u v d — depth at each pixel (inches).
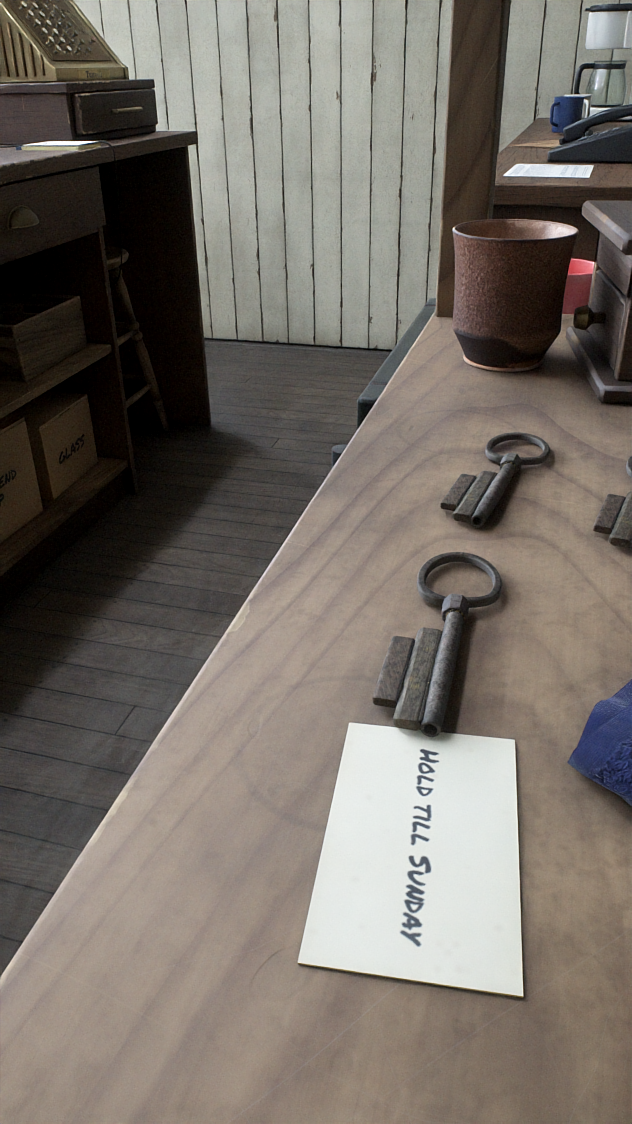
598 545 15.27
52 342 80.41
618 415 20.86
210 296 145.67
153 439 110.16
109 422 91.97
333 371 133.42
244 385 128.25
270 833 9.65
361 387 126.58
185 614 74.75
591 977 8.06
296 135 128.87
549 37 113.73
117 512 92.17
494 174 27.44
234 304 145.19
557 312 23.20
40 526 80.36
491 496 16.36
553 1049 7.47
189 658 69.17
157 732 61.51
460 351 25.69
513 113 119.40
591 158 62.02
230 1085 7.25
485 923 8.55
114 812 9.96
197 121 131.85
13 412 84.98
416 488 17.44
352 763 10.55
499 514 16.38
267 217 136.27
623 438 19.58
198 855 9.40
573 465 18.31
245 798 10.12
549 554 15.02
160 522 89.97
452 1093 7.16
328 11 119.44
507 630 13.03
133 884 9.08
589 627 13.07
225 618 74.11
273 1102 7.13
